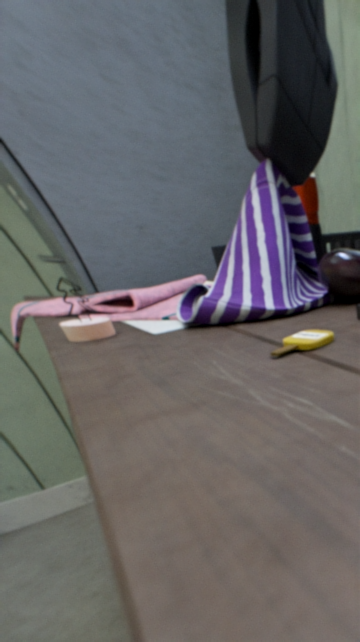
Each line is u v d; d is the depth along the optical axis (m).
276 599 0.092
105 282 0.920
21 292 1.206
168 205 0.944
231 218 1.033
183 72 0.914
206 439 0.170
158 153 0.912
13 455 1.317
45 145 0.836
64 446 1.381
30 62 0.823
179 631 0.087
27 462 1.341
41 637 1.003
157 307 0.527
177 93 0.913
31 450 1.335
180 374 0.258
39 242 1.197
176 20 0.903
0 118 0.814
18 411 1.284
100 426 0.193
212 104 0.947
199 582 0.099
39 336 1.249
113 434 0.184
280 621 0.087
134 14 0.874
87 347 0.358
